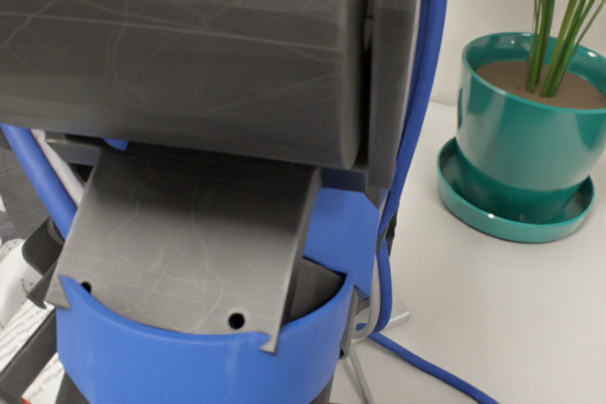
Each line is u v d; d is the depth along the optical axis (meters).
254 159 0.105
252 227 0.099
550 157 0.387
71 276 0.099
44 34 0.064
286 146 0.072
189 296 0.095
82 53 0.065
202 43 0.060
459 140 0.452
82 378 0.097
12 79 0.071
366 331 0.312
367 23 0.090
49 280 0.198
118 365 0.089
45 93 0.072
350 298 0.117
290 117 0.066
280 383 0.096
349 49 0.061
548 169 0.397
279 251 0.097
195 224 0.100
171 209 0.102
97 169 0.108
